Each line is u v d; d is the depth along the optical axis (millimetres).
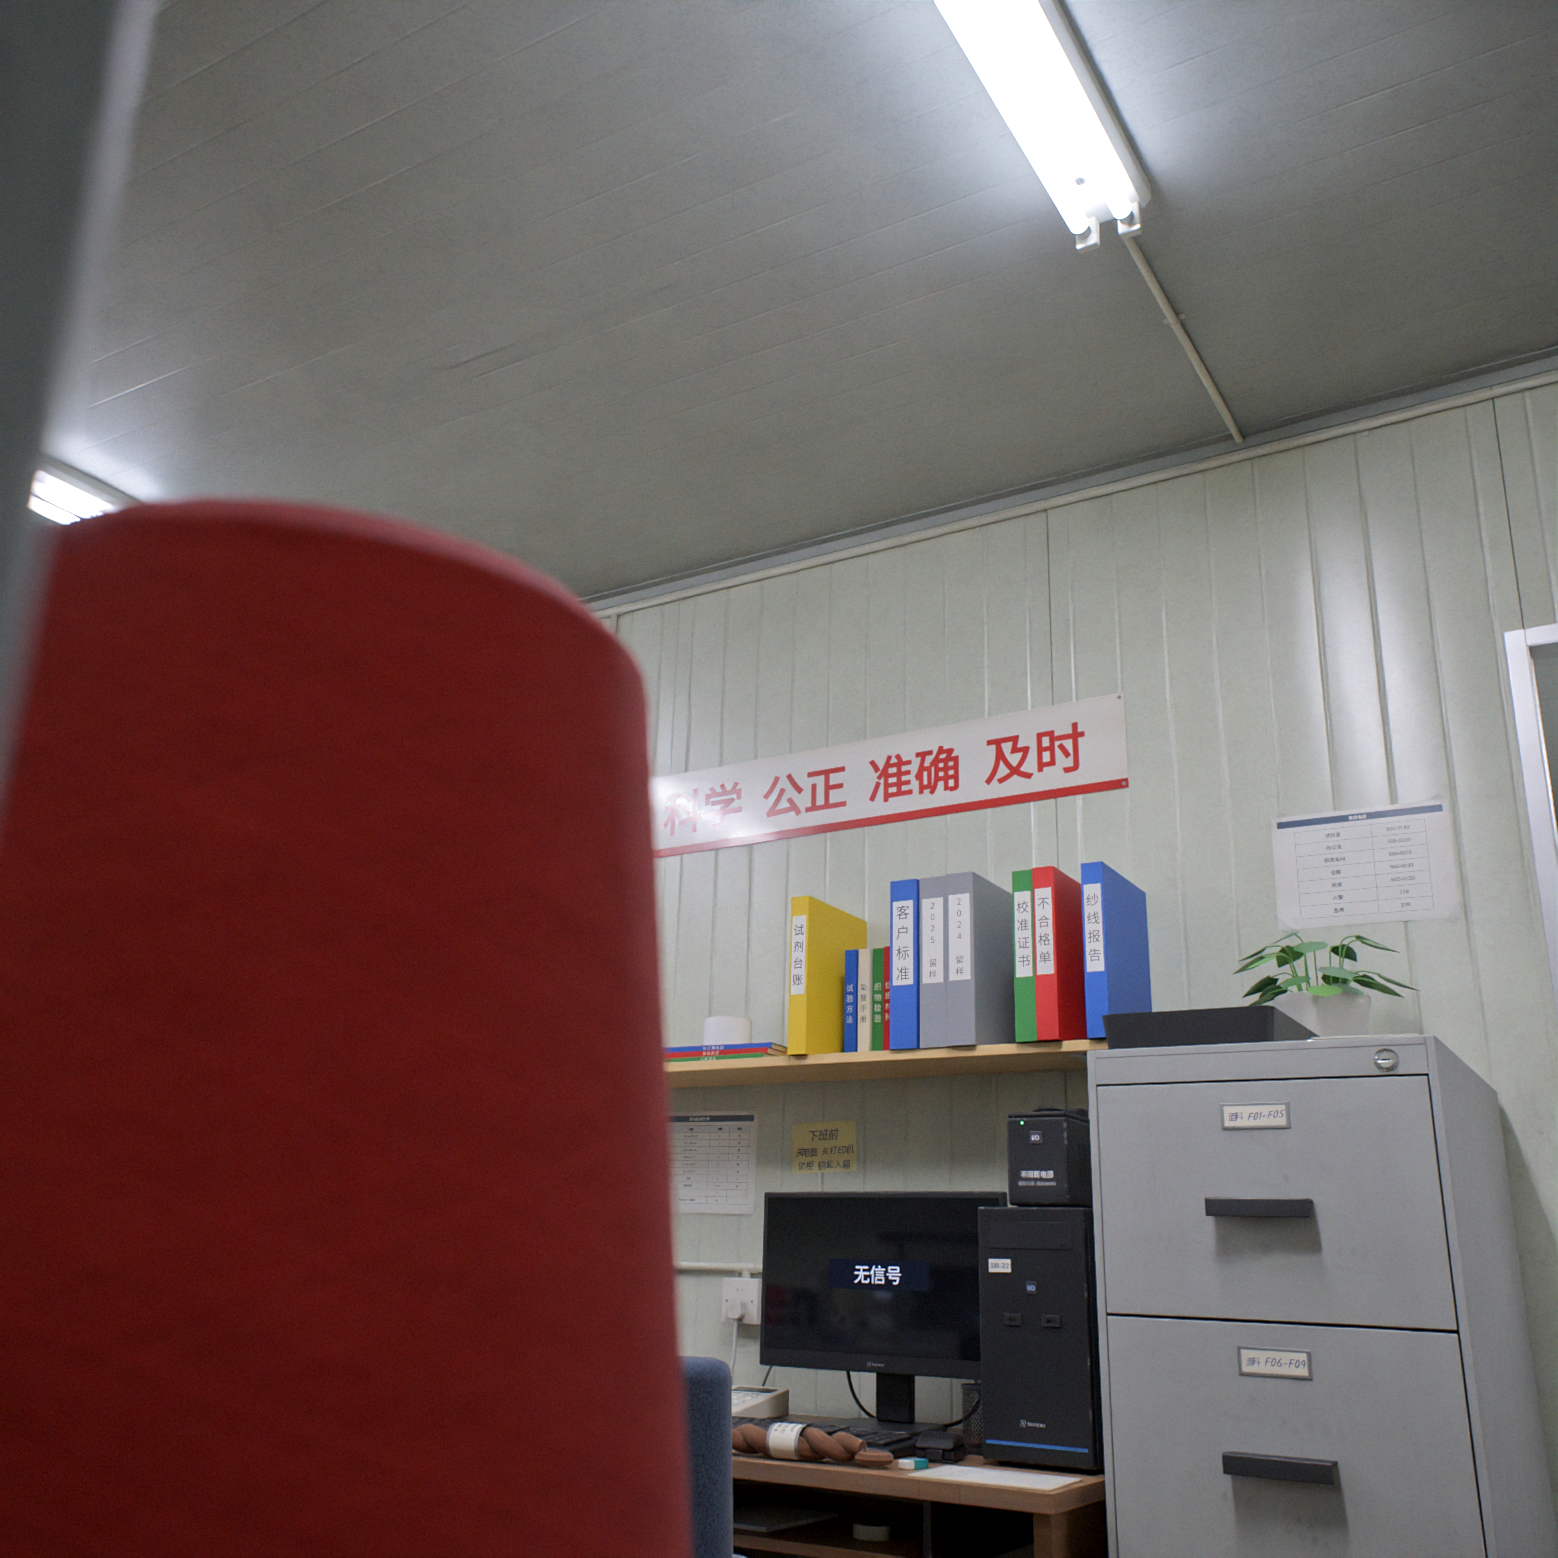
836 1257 2698
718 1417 1873
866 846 3172
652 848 227
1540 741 2535
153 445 3143
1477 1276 1916
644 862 219
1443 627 2675
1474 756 2586
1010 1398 2181
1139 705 2936
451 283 2593
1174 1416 1937
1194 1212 1994
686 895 3385
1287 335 2670
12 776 180
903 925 2789
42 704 183
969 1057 2673
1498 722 2581
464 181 2351
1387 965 2562
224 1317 155
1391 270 2497
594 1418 177
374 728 185
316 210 2429
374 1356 159
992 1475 2048
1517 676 2584
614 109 2197
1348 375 2782
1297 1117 1960
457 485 3260
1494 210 2358
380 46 2102
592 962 197
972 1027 2654
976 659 3161
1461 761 2594
